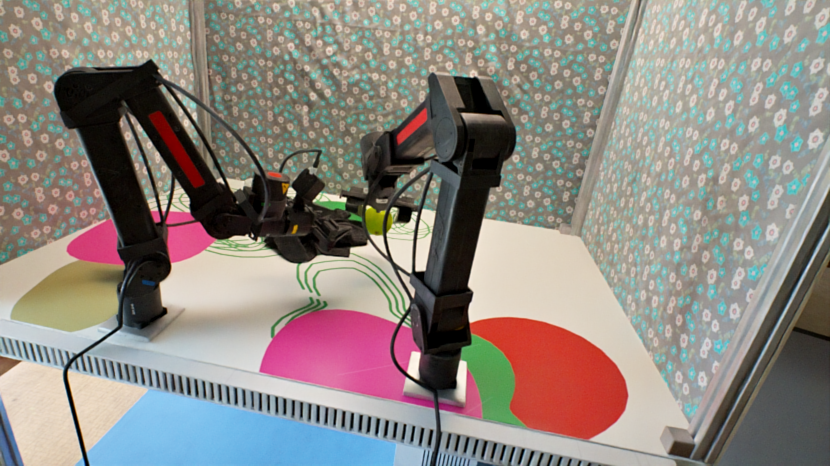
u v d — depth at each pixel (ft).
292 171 4.551
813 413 2.760
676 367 2.233
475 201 1.746
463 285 1.934
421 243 3.667
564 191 4.172
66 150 2.993
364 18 3.896
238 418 4.067
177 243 3.189
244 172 4.645
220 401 2.050
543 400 2.097
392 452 3.907
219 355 2.143
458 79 1.775
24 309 2.300
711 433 1.786
